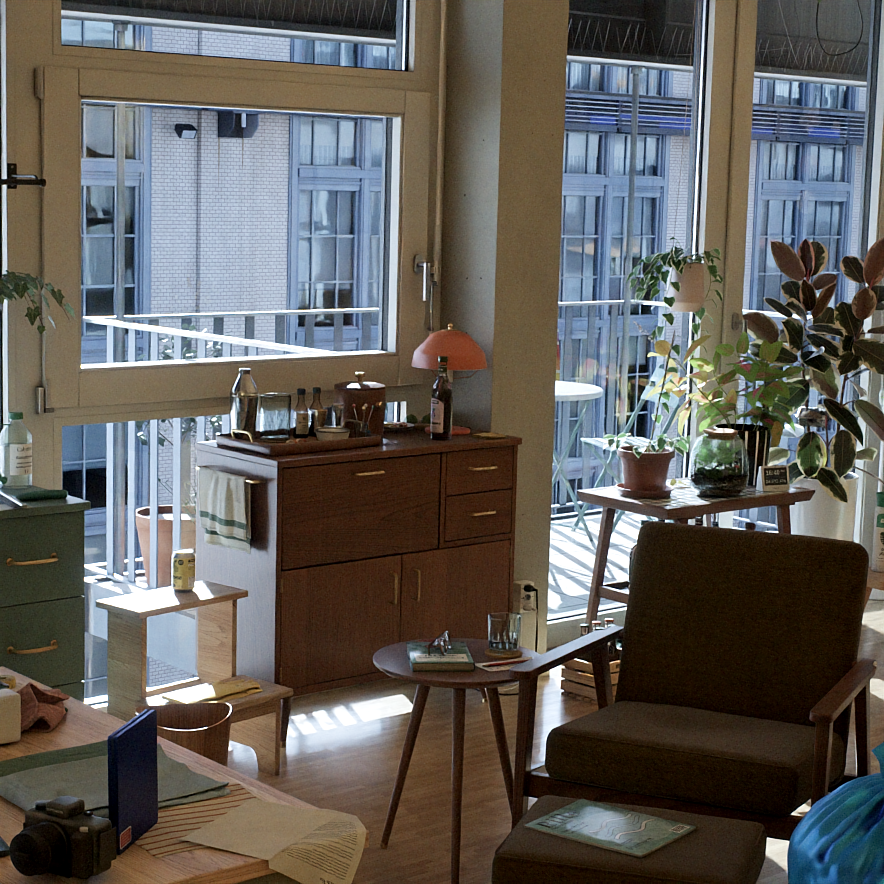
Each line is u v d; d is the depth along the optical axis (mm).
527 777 4249
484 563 5901
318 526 5448
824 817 3491
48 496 4976
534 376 6188
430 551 5746
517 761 4238
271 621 5402
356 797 5079
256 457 5388
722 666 4555
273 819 2716
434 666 4409
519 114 6004
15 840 2445
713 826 3841
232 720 5094
